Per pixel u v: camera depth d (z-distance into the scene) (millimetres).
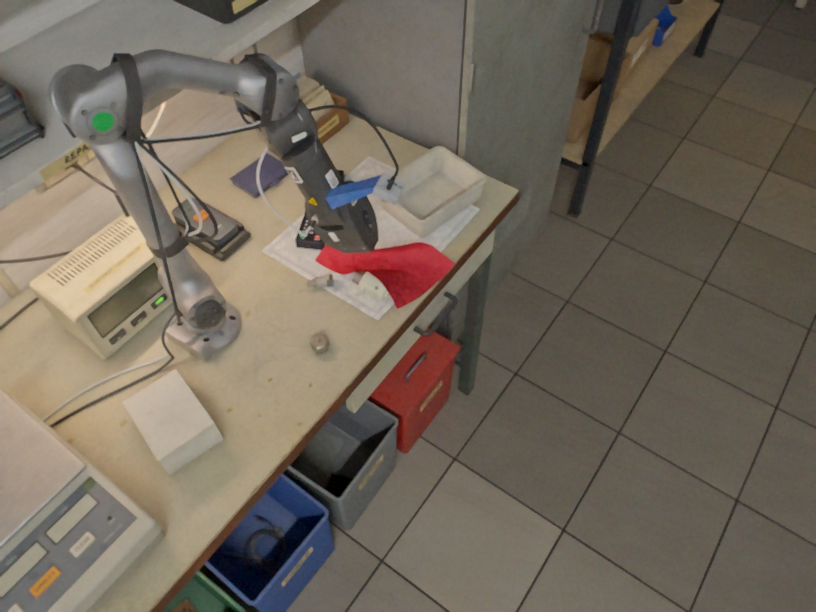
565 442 1801
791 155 2500
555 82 1596
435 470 1760
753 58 2897
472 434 1823
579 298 2103
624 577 1583
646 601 1549
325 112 1363
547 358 1967
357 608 1553
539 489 1721
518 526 1663
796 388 1887
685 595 1555
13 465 845
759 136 2572
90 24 975
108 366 1041
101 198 1200
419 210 1230
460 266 1184
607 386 1905
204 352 1027
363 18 1252
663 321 2041
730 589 1561
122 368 1039
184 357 1049
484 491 1721
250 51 1333
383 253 1162
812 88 2754
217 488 914
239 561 1621
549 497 1707
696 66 2869
